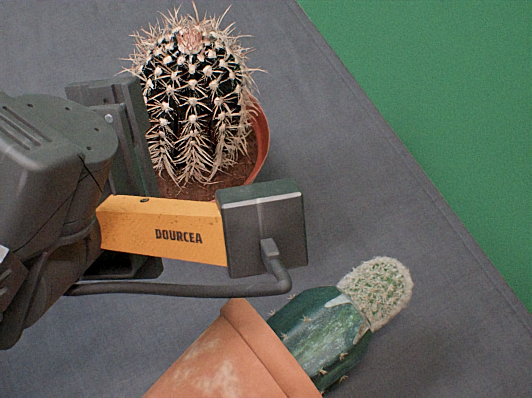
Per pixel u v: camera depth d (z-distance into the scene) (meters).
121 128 0.519
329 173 0.818
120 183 0.521
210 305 0.751
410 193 0.811
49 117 0.443
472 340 0.744
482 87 0.681
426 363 0.733
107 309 0.747
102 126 0.454
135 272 0.535
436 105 0.753
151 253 0.498
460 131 0.735
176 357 0.728
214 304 0.752
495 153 0.702
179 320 0.744
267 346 0.612
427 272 0.773
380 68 0.815
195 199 0.702
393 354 0.736
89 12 0.901
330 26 0.871
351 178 0.816
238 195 0.476
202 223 0.477
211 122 0.656
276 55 0.882
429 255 0.781
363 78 0.854
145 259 0.546
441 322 0.751
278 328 0.657
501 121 0.677
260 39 0.891
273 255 0.461
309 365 0.640
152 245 0.495
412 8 0.723
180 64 0.628
